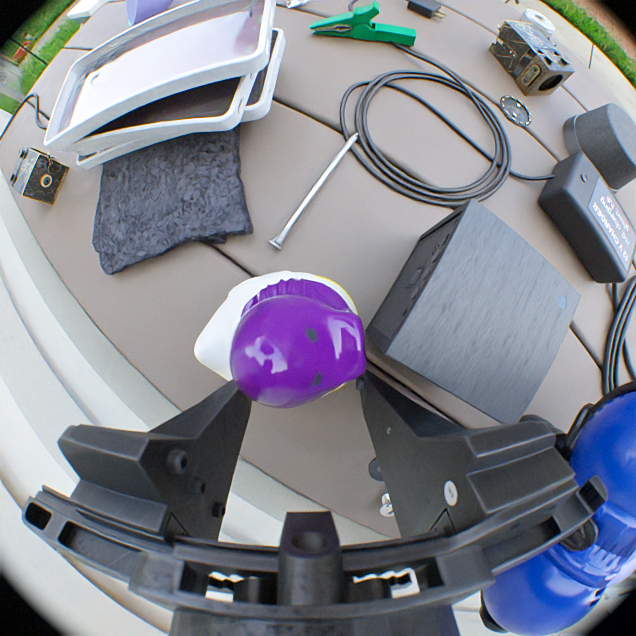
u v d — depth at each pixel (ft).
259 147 0.506
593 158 0.395
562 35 1.914
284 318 0.286
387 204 0.502
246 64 0.289
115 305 0.543
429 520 0.189
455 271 0.285
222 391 0.310
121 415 0.727
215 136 0.466
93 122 0.316
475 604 0.656
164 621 0.256
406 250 0.505
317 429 0.533
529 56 0.352
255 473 0.930
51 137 0.324
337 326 0.318
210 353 0.411
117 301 0.542
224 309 0.440
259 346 0.254
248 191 0.513
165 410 0.903
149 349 0.543
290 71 0.491
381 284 0.511
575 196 0.369
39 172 0.435
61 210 0.541
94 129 0.366
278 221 0.514
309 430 0.534
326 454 0.536
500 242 0.280
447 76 0.471
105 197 0.488
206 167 0.471
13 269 0.711
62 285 0.953
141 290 0.537
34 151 0.401
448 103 0.478
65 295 0.925
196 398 0.543
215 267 0.525
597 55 1.855
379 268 0.509
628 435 0.193
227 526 0.650
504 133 0.462
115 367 0.876
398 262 0.507
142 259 0.498
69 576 0.192
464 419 0.517
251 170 0.510
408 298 0.347
